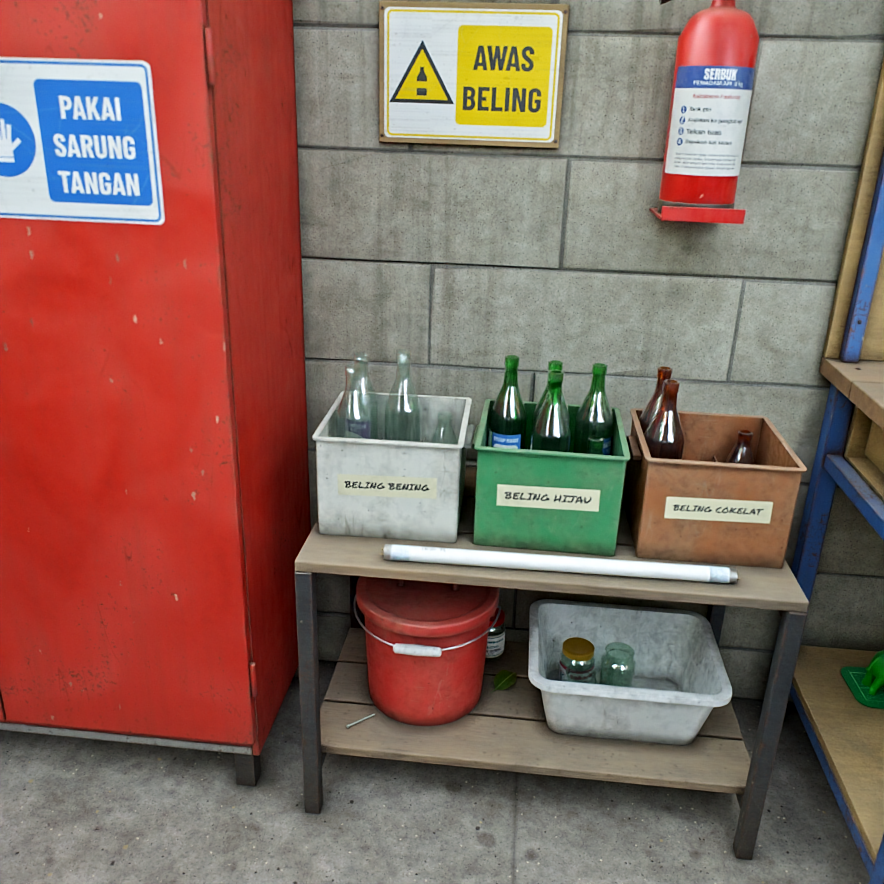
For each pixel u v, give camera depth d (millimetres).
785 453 1435
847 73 1454
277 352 1546
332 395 1779
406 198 1610
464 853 1526
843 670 1762
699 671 1677
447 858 1514
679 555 1432
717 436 1602
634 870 1502
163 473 1369
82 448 1368
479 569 1391
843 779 1472
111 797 1624
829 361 1597
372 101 1553
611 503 1407
